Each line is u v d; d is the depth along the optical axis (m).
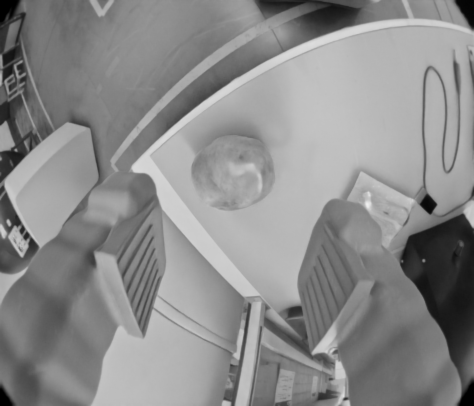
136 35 0.690
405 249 0.240
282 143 0.197
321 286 0.062
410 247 0.219
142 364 0.237
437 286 0.129
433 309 0.119
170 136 0.220
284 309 0.463
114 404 0.148
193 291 0.418
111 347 0.203
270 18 0.593
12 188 0.481
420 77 0.094
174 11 0.609
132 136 1.121
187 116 0.201
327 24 0.539
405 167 0.166
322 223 0.070
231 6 0.581
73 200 1.121
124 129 1.096
